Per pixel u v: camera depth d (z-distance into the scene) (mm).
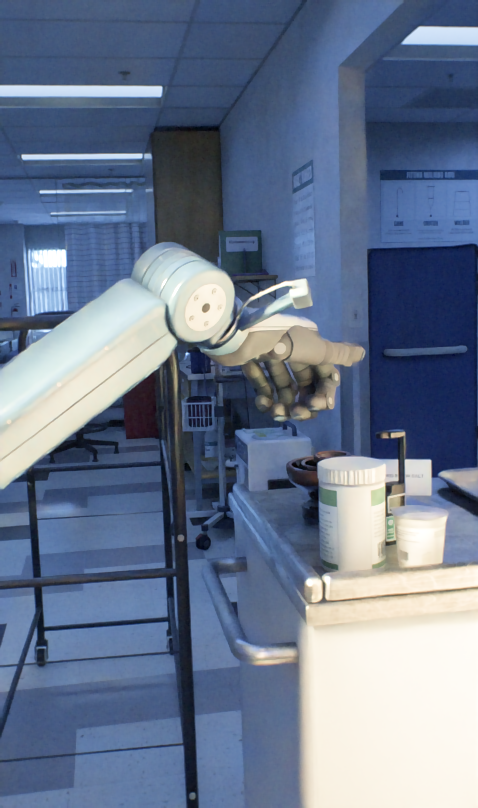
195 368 4741
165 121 6347
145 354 754
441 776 943
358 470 951
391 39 3104
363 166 3510
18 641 3143
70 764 2290
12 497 5520
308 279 4099
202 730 2446
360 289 3568
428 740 935
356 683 913
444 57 4936
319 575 977
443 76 5320
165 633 3170
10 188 9624
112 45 4423
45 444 730
